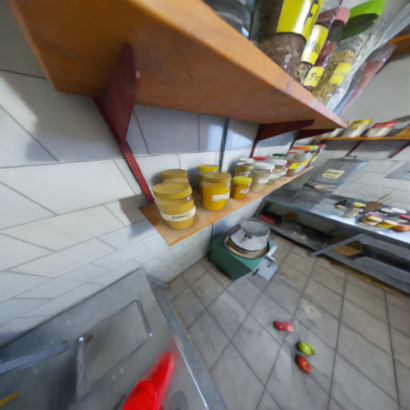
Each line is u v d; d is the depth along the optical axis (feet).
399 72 2.671
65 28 0.248
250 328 3.148
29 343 1.410
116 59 0.345
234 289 3.969
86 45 0.293
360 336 3.018
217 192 1.009
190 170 1.491
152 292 1.880
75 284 1.502
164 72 0.412
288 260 4.916
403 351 2.803
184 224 0.916
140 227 1.580
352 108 3.343
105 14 0.221
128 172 1.050
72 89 0.549
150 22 0.236
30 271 1.064
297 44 0.586
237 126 1.516
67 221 0.996
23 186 0.726
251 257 2.815
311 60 0.825
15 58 0.493
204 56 0.333
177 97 0.656
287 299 3.718
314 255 4.882
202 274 4.411
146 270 2.503
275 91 0.576
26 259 0.984
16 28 0.461
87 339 1.428
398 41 2.213
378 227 3.156
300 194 5.218
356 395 2.322
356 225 3.333
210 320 3.289
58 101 0.618
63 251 1.136
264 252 2.939
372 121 3.004
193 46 0.297
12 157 0.638
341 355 2.753
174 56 0.333
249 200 1.440
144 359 1.306
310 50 0.780
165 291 3.919
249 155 2.151
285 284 4.102
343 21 0.860
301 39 0.584
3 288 1.015
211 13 0.266
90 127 0.744
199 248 3.914
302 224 6.173
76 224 1.055
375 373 2.541
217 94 0.613
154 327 1.529
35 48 0.308
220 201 1.112
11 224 0.798
